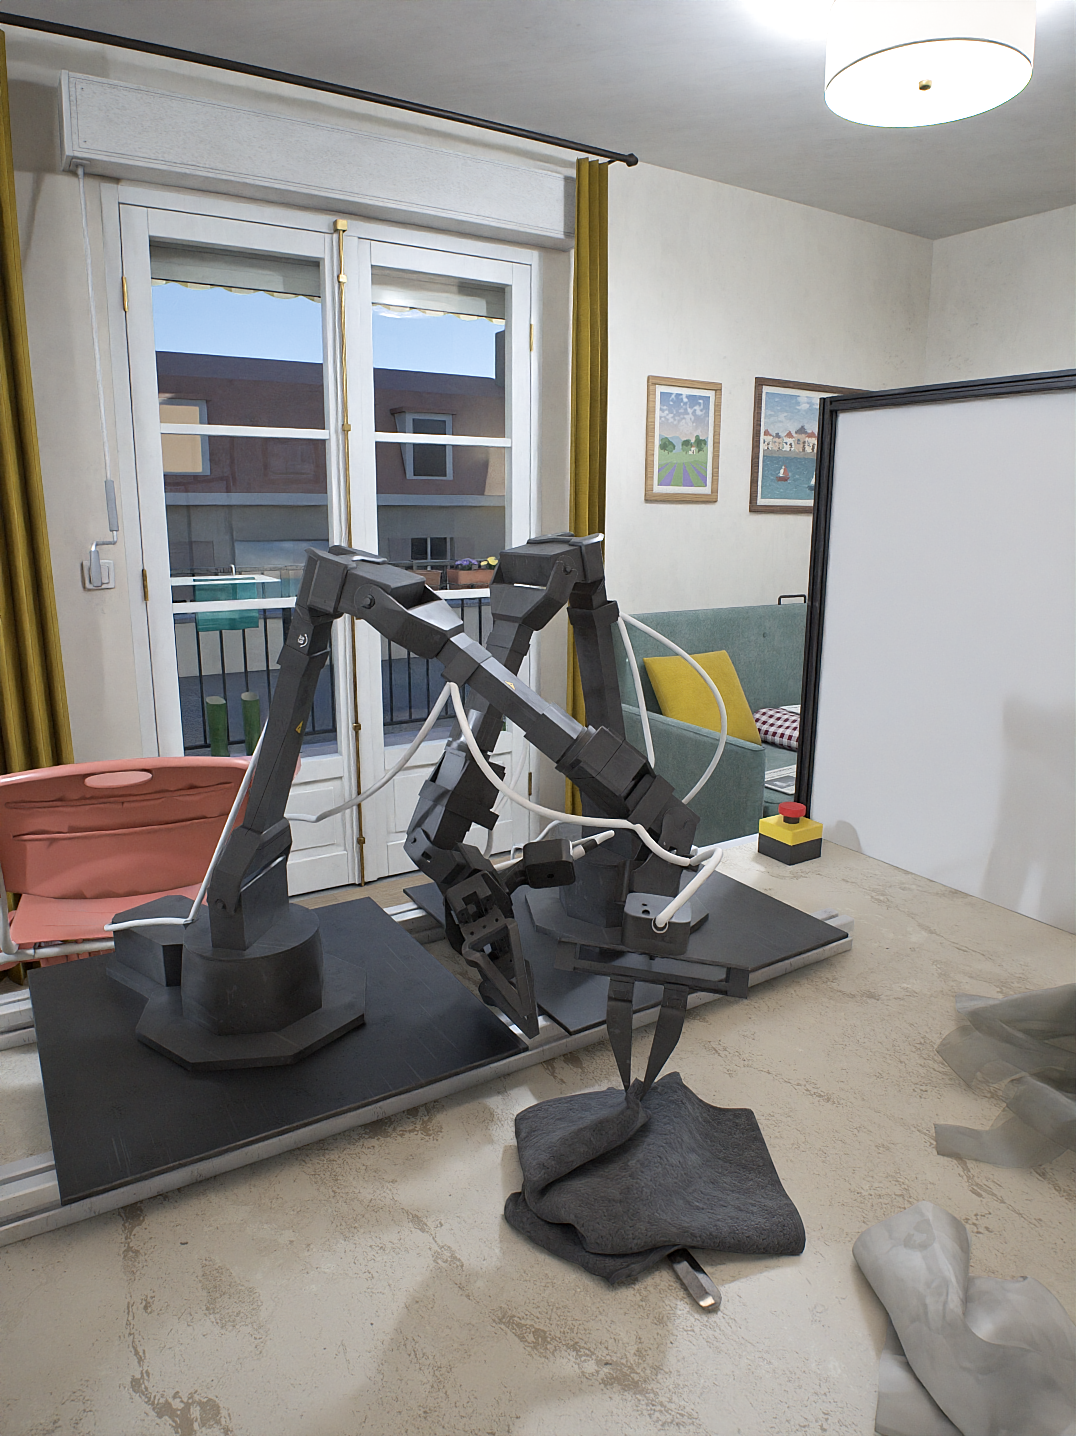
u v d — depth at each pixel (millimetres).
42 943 1872
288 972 814
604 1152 697
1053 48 2332
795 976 1026
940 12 1769
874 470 1304
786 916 1073
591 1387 532
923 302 4125
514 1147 745
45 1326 565
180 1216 663
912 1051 879
